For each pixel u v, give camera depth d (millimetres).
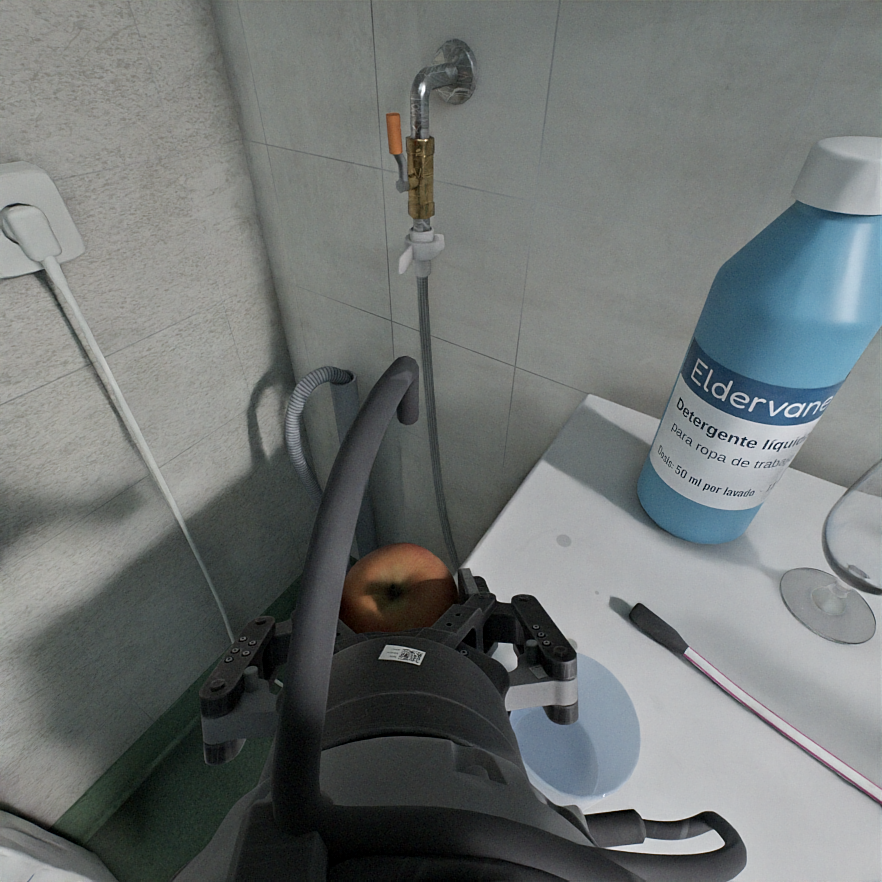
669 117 413
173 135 624
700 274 463
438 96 511
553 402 642
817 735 306
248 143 696
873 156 244
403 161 468
